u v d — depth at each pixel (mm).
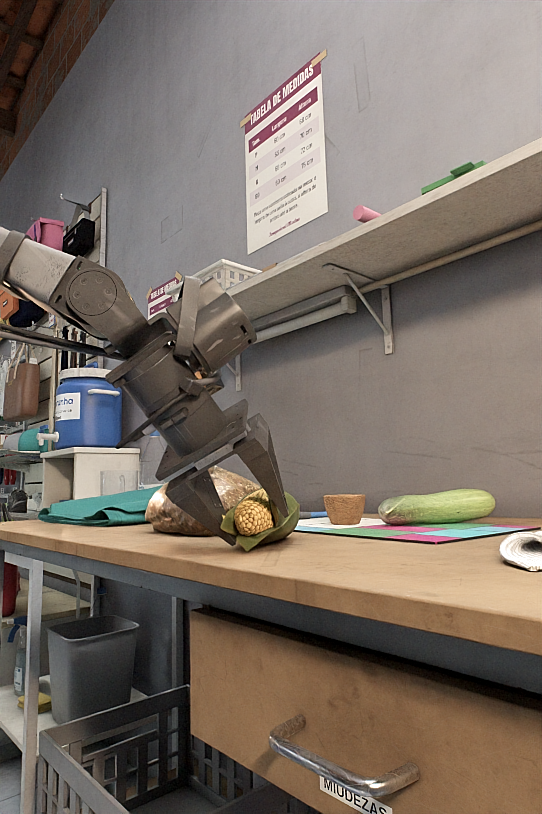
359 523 787
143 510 946
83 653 1392
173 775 1269
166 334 505
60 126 2782
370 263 978
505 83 931
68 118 2694
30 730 1244
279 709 404
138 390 482
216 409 516
